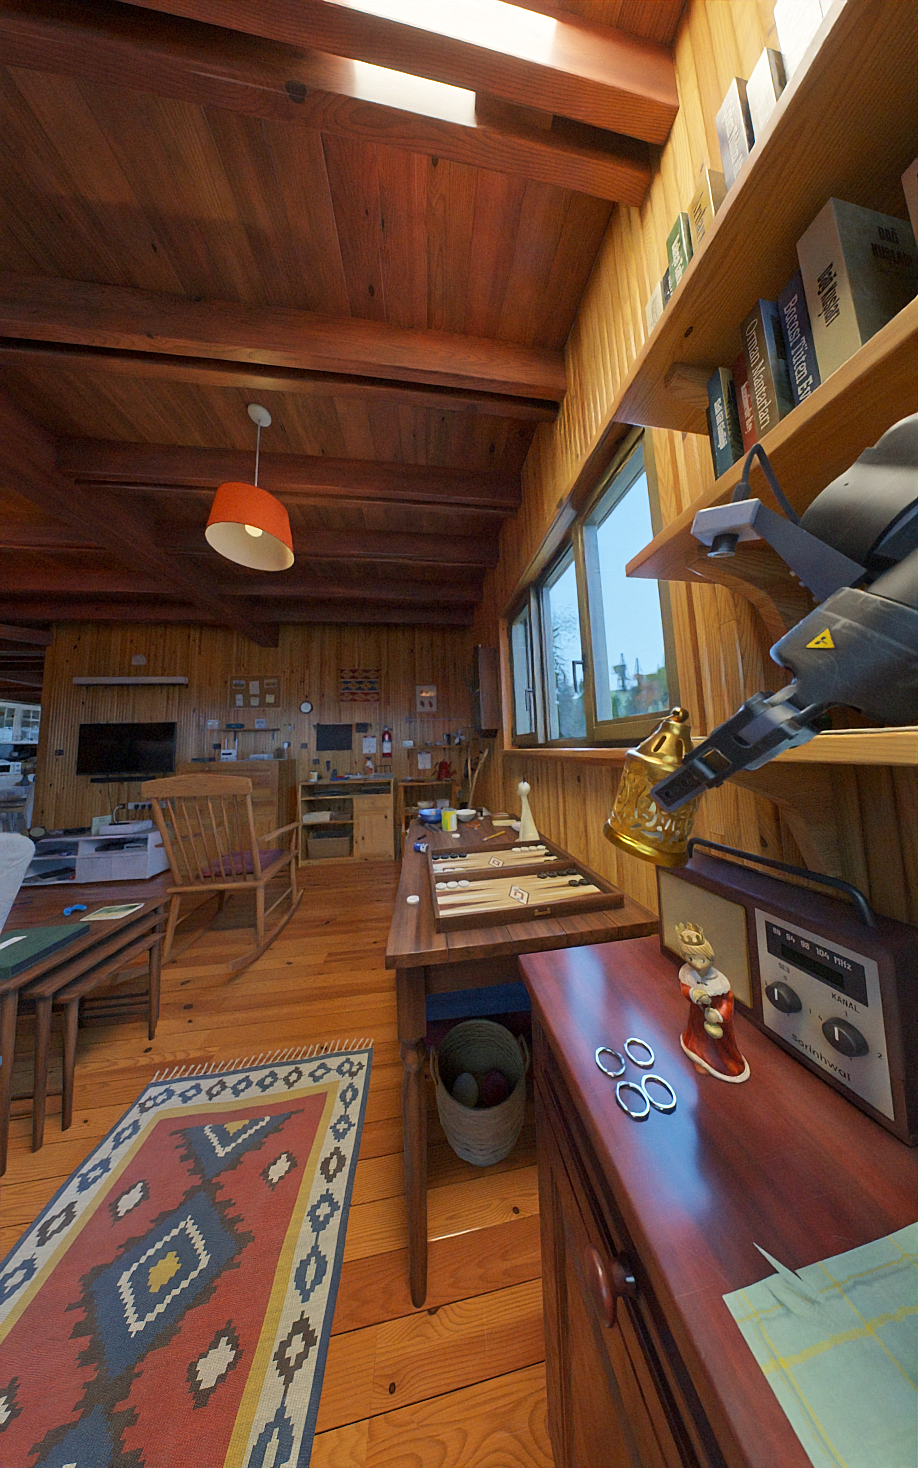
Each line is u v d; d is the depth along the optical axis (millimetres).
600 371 902
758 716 162
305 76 568
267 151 712
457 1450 450
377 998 1350
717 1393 150
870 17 216
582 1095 291
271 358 986
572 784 1159
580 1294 327
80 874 2615
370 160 730
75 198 759
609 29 588
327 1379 507
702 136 553
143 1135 854
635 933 668
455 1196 728
